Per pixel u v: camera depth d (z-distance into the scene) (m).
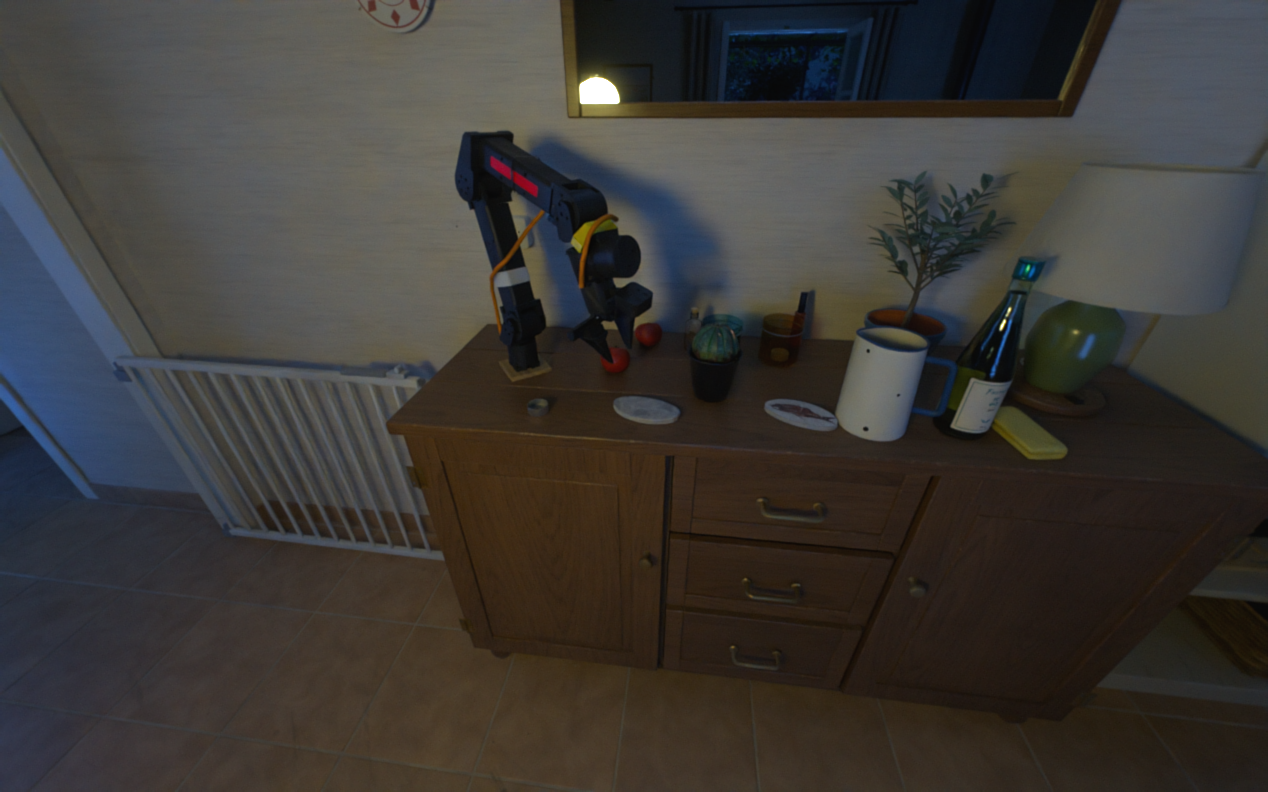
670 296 1.128
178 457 1.502
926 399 0.884
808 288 1.077
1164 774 1.072
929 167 0.923
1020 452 0.745
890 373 0.714
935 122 0.883
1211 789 1.048
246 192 1.123
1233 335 0.866
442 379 0.955
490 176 0.807
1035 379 0.873
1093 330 0.781
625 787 1.054
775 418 0.830
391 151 1.032
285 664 1.292
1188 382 0.938
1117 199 0.674
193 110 1.039
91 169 1.141
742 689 1.233
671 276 1.102
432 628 1.382
